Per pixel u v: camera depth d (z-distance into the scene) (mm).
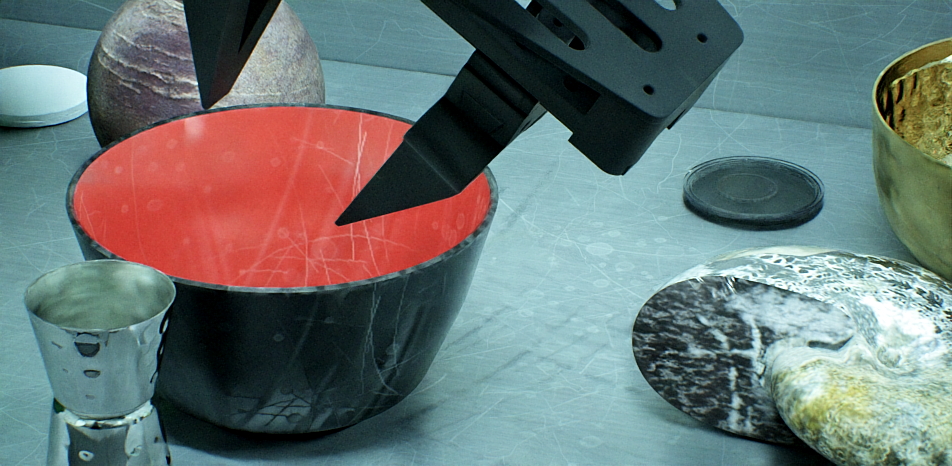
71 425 829
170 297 830
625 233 1062
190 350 882
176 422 934
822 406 882
